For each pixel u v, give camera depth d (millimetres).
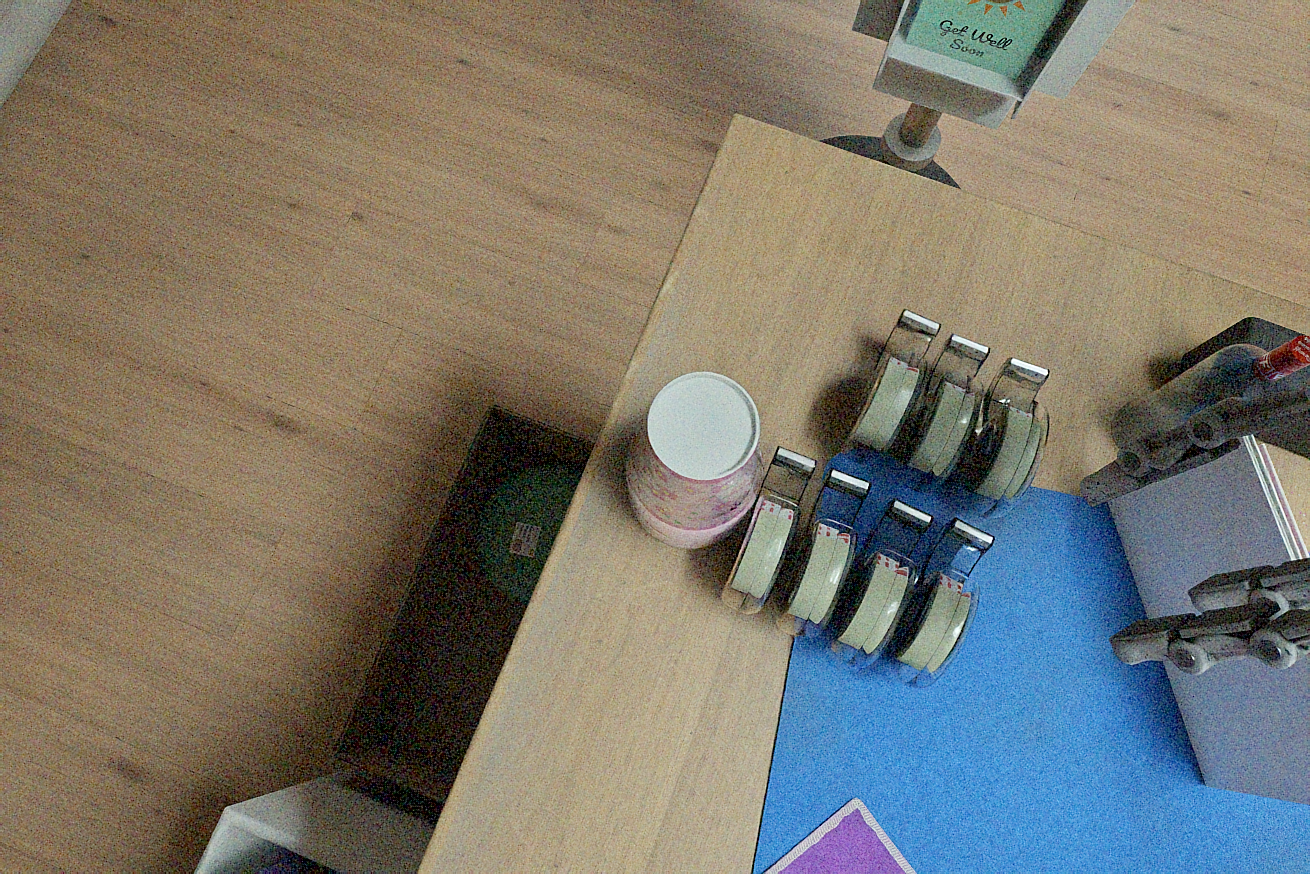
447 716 1402
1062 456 588
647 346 606
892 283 618
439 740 1393
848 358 604
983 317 612
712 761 540
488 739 543
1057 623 558
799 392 598
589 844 528
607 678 552
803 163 642
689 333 609
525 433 1412
